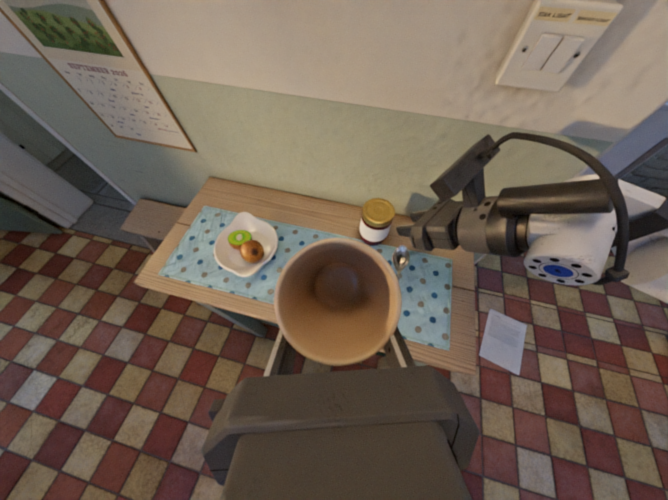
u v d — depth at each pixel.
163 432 1.114
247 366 1.250
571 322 1.360
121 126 0.630
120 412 1.153
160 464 1.059
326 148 0.529
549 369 1.244
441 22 0.312
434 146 0.461
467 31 0.313
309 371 1.239
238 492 0.075
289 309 0.165
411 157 0.495
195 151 0.639
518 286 1.466
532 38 0.286
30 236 1.641
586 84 0.328
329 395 0.101
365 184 0.593
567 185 0.241
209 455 0.096
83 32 0.438
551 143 0.236
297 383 0.107
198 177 0.747
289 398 0.101
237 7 0.353
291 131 0.514
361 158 0.529
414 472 0.077
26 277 1.494
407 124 0.438
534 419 1.140
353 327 0.193
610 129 0.366
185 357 1.271
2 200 1.346
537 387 1.204
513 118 0.386
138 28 0.413
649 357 1.272
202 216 0.648
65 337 1.320
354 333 0.182
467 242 0.350
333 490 0.074
